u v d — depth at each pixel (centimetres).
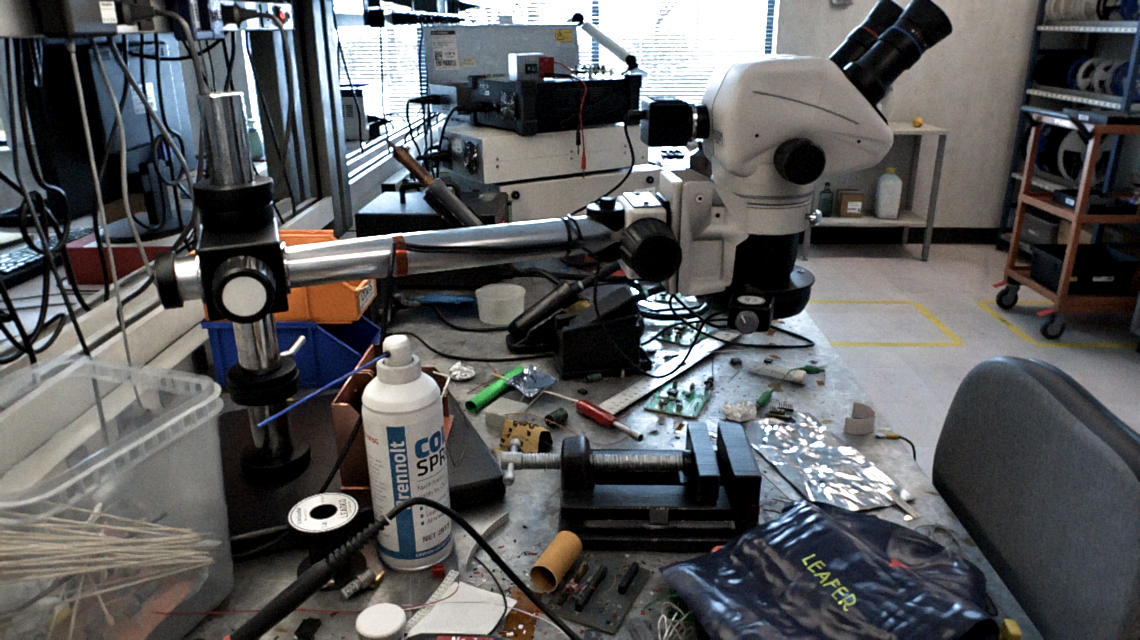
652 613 61.4
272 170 166.4
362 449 72.1
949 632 50.7
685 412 92.6
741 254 78.0
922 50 70.6
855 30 77.2
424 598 63.2
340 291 95.4
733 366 105.5
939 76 436.1
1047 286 335.5
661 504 70.7
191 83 450.5
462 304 129.7
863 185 459.3
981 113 442.4
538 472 81.0
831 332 336.4
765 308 72.3
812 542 61.4
